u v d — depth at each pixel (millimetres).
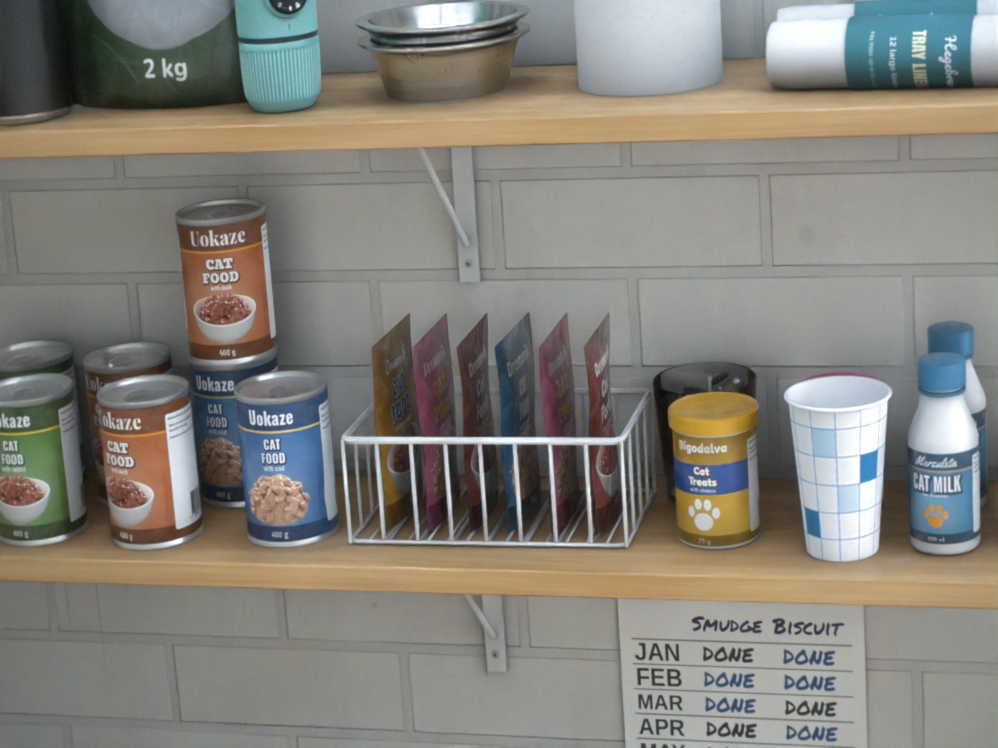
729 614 1956
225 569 1835
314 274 1983
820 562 1734
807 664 1948
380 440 1818
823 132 1626
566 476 1835
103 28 1832
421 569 1790
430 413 1839
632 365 1928
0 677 2165
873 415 1703
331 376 2002
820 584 1707
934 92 1644
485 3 1838
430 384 1843
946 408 1706
